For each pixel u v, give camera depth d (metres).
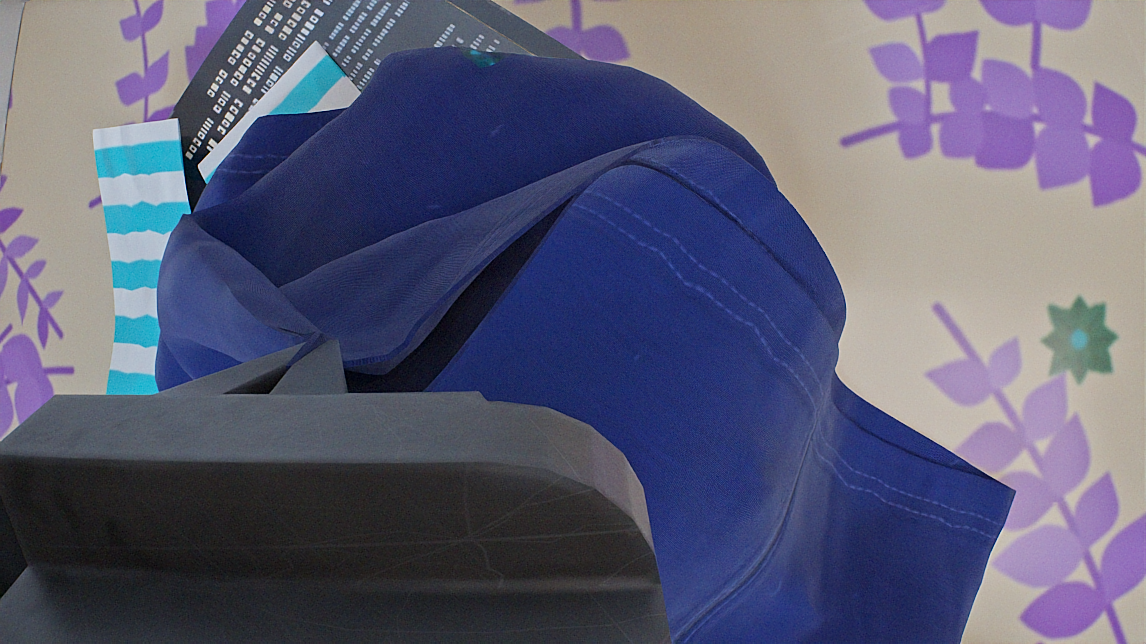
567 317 0.178
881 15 0.232
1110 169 0.214
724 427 0.173
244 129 0.224
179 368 0.212
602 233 0.175
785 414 0.182
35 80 0.310
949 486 0.220
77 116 0.301
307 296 0.165
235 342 0.128
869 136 0.232
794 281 0.178
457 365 0.179
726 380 0.174
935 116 0.228
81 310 0.296
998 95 0.223
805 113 0.237
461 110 0.184
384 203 0.184
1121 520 0.210
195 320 0.146
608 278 0.177
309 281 0.169
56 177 0.303
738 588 0.190
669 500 0.169
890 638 0.195
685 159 0.164
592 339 0.176
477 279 0.144
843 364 0.232
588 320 0.177
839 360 0.232
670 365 0.172
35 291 0.303
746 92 0.241
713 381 0.173
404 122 0.185
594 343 0.176
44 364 0.300
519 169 0.181
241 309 0.119
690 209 0.172
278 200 0.203
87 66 0.302
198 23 0.288
